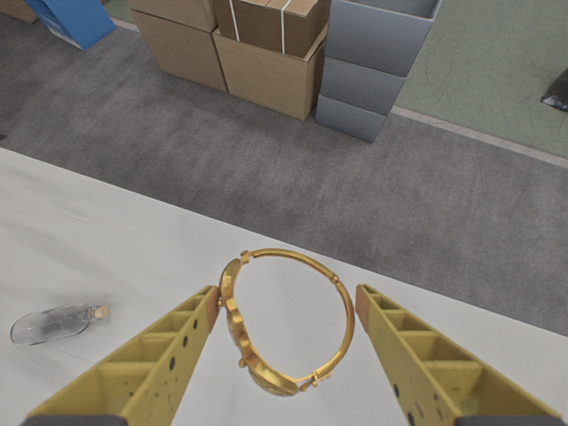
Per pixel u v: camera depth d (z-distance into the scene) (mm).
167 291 323
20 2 1942
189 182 1390
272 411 269
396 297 309
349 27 959
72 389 58
